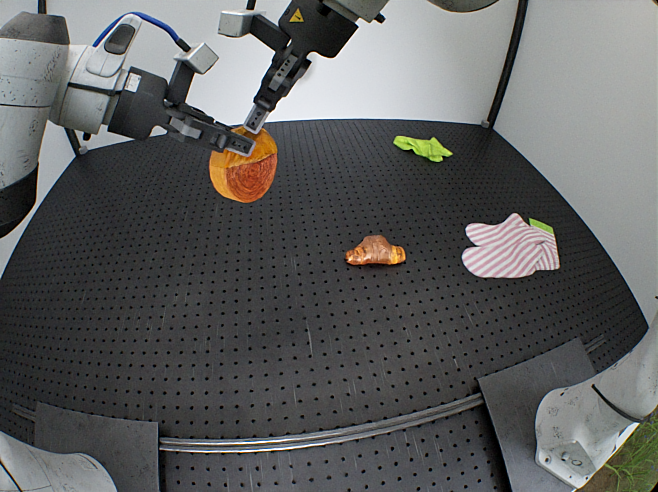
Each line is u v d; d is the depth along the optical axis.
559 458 0.283
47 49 0.101
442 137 1.046
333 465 0.348
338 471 0.342
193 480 0.313
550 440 0.296
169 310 0.510
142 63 0.787
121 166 0.858
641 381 0.170
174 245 0.623
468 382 0.434
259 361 0.457
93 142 0.947
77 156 0.933
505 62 0.950
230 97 0.964
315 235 0.659
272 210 0.712
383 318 0.521
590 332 0.480
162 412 0.380
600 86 0.556
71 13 0.533
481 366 0.453
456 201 0.769
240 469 0.343
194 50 0.227
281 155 0.892
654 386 0.149
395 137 1.012
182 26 0.732
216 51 0.827
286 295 0.549
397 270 0.599
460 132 1.099
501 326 0.507
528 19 0.754
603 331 0.477
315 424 0.391
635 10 0.217
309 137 0.980
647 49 0.277
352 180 0.810
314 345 0.482
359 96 1.041
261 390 0.424
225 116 1.016
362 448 0.366
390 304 0.542
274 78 0.246
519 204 0.783
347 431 0.368
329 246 0.638
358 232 0.670
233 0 0.707
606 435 0.209
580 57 0.593
